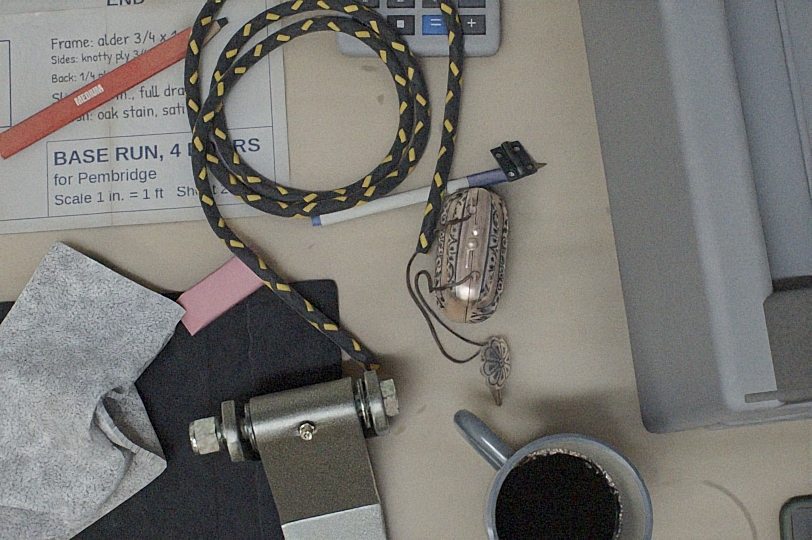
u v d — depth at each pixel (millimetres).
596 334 761
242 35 785
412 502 746
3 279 771
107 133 785
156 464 739
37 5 799
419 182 778
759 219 556
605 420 752
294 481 711
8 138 777
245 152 782
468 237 718
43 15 797
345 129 784
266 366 756
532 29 793
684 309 597
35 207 778
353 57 792
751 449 748
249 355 757
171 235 774
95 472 718
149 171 781
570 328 762
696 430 750
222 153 774
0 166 782
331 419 689
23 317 745
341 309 765
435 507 745
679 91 566
